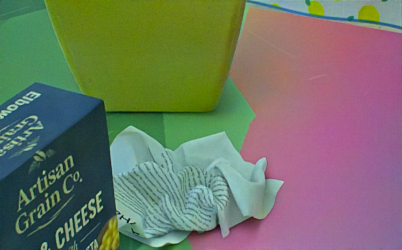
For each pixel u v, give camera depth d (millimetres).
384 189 692
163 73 774
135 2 723
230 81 866
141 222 628
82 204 407
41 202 376
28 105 400
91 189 412
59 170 383
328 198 683
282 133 774
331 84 856
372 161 729
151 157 690
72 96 408
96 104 401
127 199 643
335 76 871
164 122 796
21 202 363
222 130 781
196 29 739
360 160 731
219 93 793
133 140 688
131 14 731
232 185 644
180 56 760
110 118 805
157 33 743
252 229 650
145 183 651
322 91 843
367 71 880
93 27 740
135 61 765
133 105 804
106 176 422
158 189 651
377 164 725
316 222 655
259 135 772
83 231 414
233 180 644
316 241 635
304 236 640
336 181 704
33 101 404
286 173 716
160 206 653
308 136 768
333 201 679
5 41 967
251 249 628
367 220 656
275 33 969
